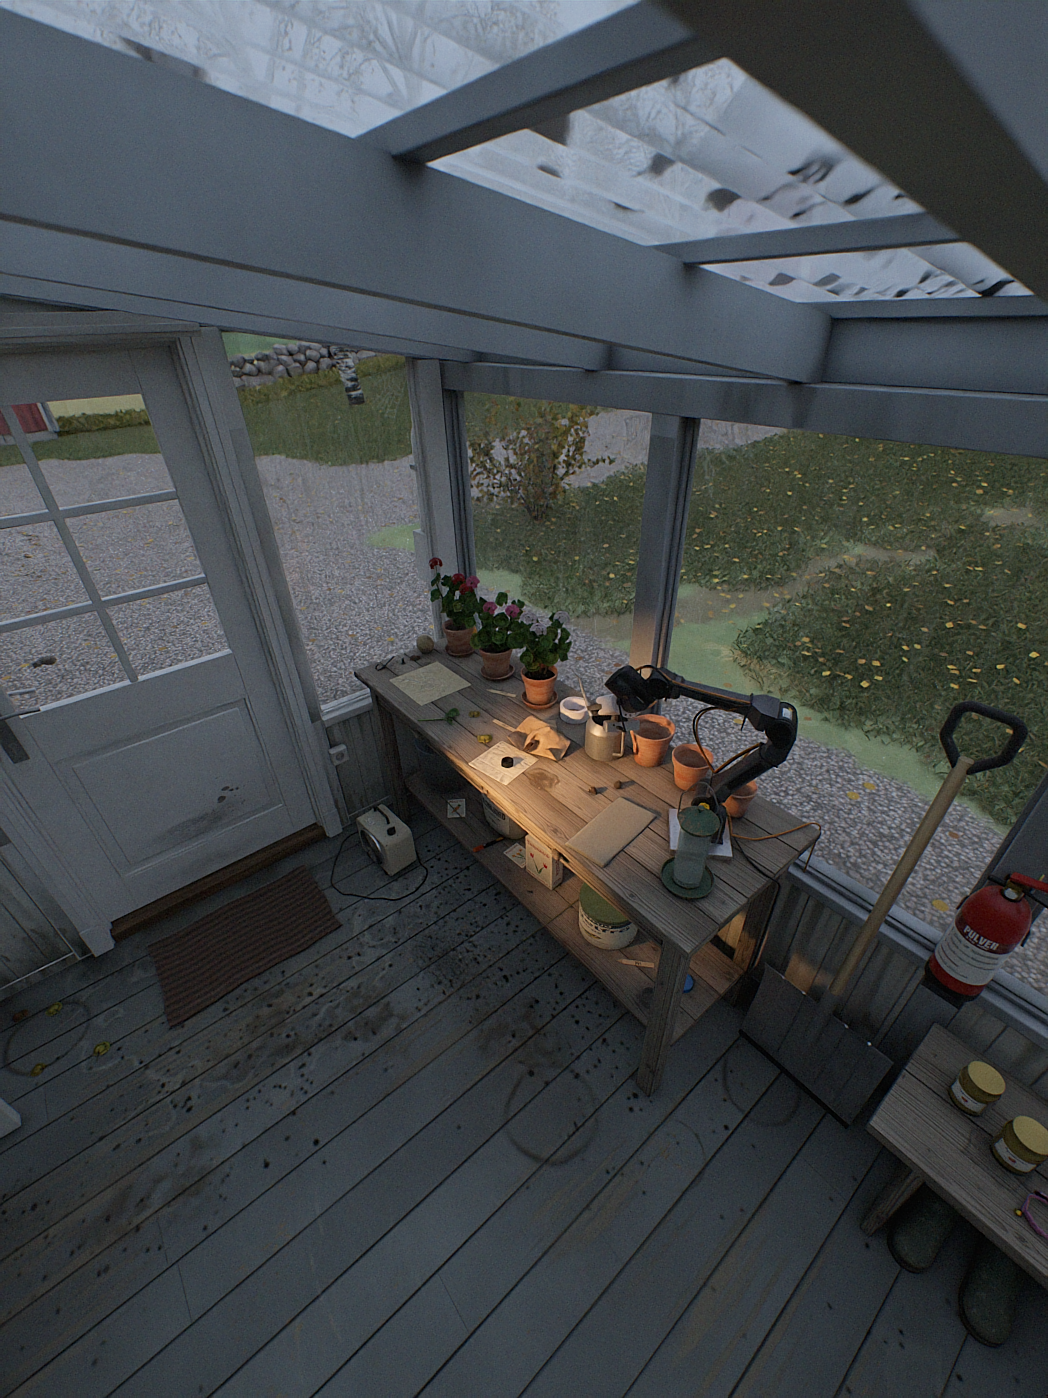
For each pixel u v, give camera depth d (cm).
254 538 192.4
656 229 85.6
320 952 219.8
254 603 204.9
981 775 285.7
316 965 215.4
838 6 12.8
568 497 688.6
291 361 1747.0
